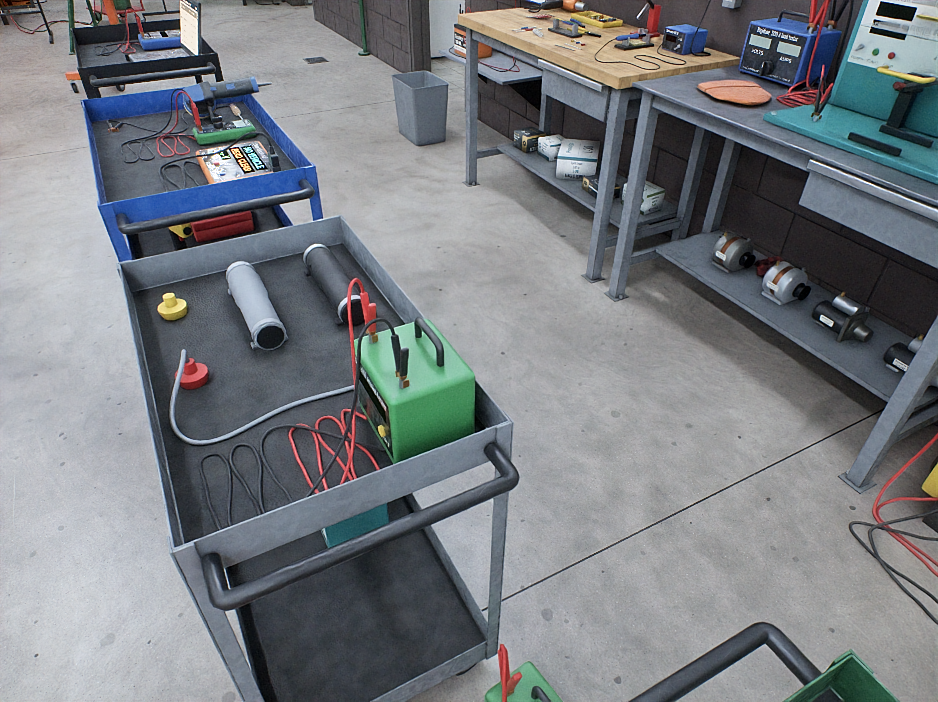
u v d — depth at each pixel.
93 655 1.543
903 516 1.877
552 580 1.707
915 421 1.922
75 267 2.982
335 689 1.355
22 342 2.525
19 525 1.840
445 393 0.924
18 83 5.342
